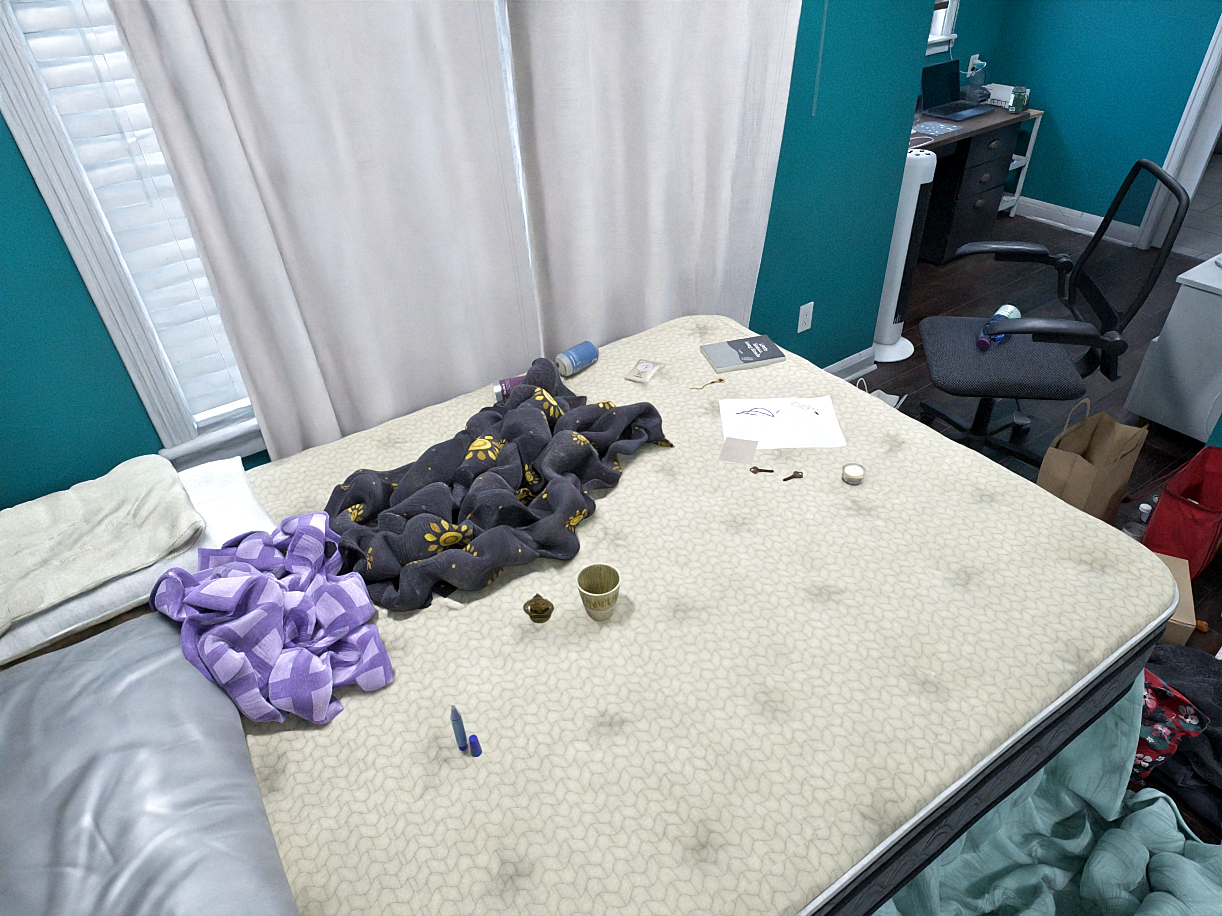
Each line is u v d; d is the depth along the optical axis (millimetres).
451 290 1963
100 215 1595
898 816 1123
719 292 2500
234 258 1720
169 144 1569
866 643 1357
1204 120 4033
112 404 1776
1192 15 3885
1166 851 1698
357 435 1932
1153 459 2921
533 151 2028
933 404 3080
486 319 2166
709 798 1144
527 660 1359
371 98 1714
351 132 1749
